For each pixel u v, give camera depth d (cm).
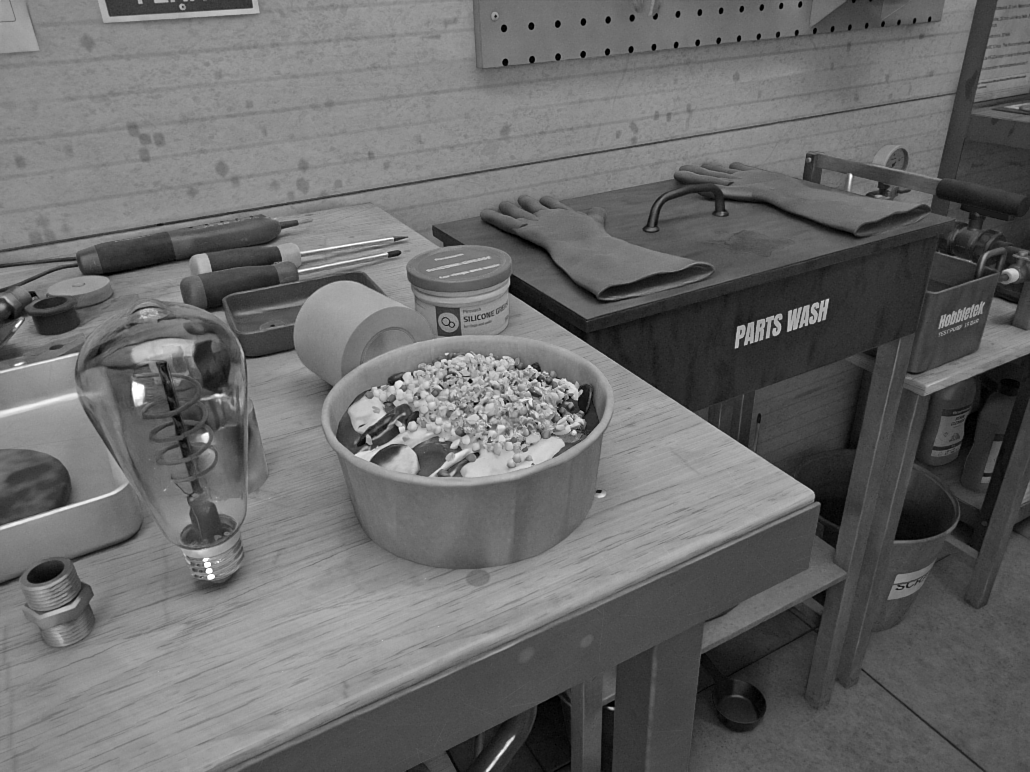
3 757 28.7
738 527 39.0
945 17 132.2
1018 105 143.9
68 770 28.2
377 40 88.4
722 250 86.0
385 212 90.8
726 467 43.3
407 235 82.6
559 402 41.1
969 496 164.2
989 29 133.7
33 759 28.6
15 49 72.6
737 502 40.5
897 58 130.6
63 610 32.5
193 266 69.2
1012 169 160.1
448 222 99.0
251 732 29.3
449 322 57.8
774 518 40.1
